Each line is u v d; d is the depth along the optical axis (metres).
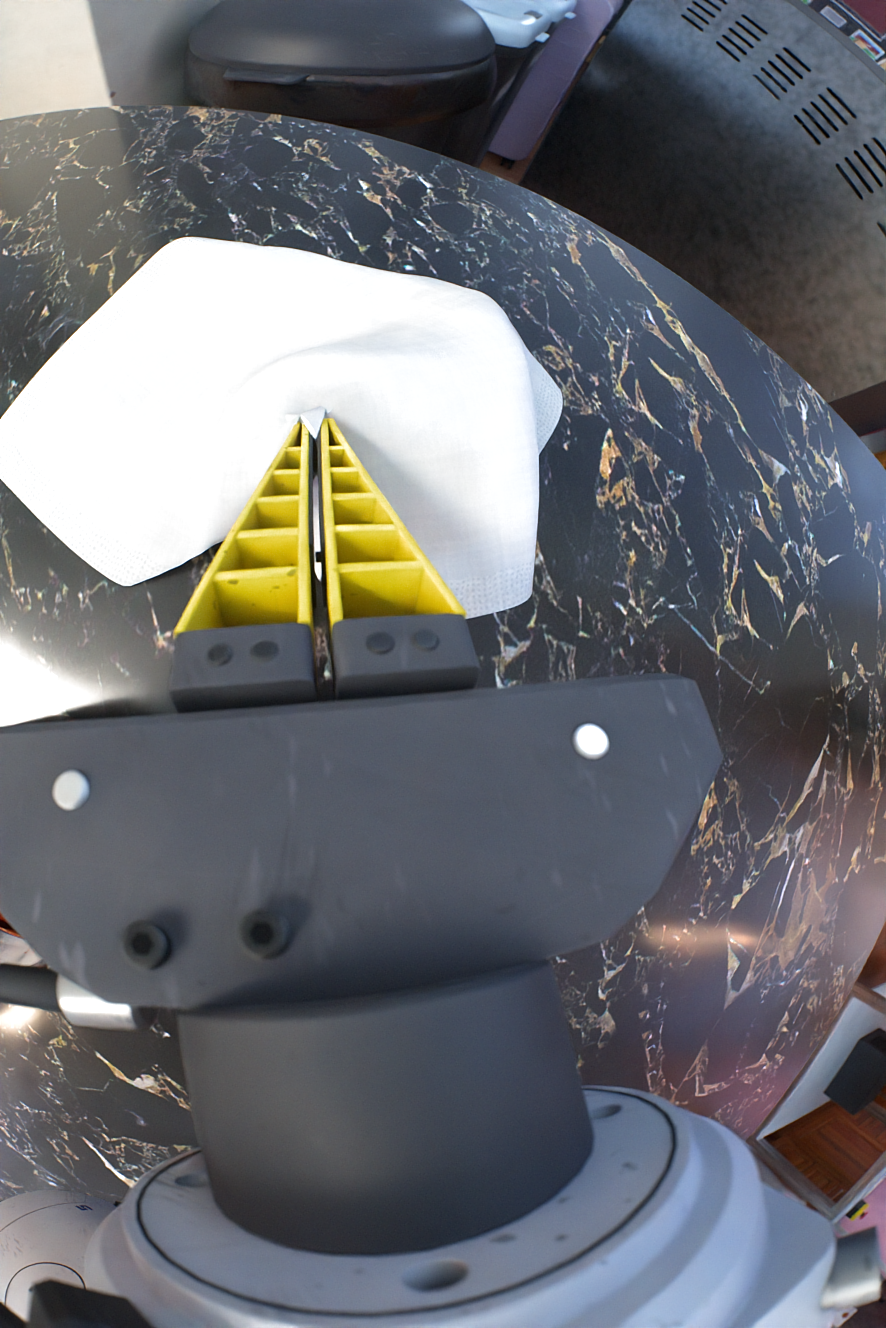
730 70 0.254
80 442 0.153
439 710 0.073
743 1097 0.286
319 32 0.172
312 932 0.052
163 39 0.159
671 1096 0.256
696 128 0.392
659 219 0.591
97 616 0.161
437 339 0.141
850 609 0.263
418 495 0.159
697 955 0.243
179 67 0.222
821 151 0.262
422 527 0.164
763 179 0.373
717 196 0.462
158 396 0.160
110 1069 0.162
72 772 0.055
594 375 0.207
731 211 0.461
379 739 0.068
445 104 0.294
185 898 0.051
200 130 0.144
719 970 0.250
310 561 0.103
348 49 0.195
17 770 0.054
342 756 0.066
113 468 0.158
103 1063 0.162
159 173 0.143
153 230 0.149
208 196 0.154
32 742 0.057
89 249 0.141
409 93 0.261
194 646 0.076
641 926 0.229
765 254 0.463
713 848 0.238
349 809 0.062
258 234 0.163
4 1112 0.139
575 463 0.206
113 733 0.061
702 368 0.224
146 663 0.167
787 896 0.262
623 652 0.216
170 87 0.244
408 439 0.148
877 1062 1.109
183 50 0.198
